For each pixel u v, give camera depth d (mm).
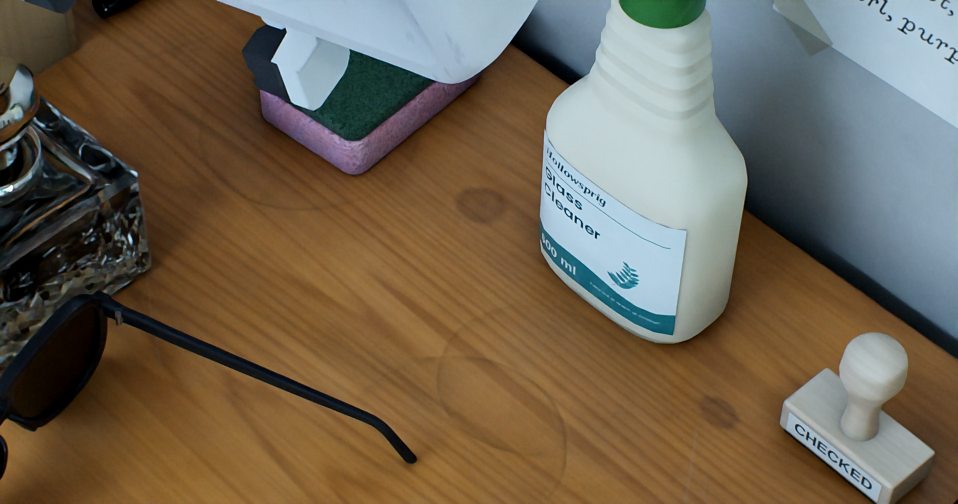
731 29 965
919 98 896
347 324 958
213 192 1008
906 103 906
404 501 898
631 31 851
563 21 1059
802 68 944
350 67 1017
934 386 940
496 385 937
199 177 1014
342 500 898
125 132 1032
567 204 930
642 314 937
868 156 944
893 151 929
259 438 918
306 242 989
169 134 1031
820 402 907
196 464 909
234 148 1026
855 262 993
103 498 897
